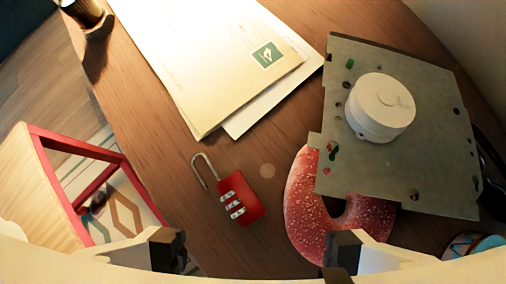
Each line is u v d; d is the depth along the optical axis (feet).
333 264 0.254
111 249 0.205
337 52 0.548
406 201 0.378
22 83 3.679
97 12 0.618
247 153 0.599
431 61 0.556
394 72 0.523
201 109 0.604
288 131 0.607
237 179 0.543
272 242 0.554
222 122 0.602
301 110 0.617
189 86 0.619
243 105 0.610
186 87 0.619
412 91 0.496
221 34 0.651
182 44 0.649
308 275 0.534
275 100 0.610
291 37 0.649
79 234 1.218
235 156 0.598
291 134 0.605
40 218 1.171
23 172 1.234
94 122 3.425
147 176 0.595
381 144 0.431
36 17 3.763
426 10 0.672
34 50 3.833
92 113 3.458
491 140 0.581
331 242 0.269
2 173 1.238
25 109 3.550
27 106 3.560
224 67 0.627
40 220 1.168
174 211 0.575
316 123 0.609
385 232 0.466
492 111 0.601
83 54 0.682
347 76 0.511
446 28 0.645
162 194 0.584
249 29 0.650
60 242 1.140
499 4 0.418
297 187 0.514
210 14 0.668
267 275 0.538
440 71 0.534
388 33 0.662
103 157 2.407
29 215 1.175
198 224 0.568
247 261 0.546
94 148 2.234
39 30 3.945
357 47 0.560
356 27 0.667
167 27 0.665
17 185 1.217
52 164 3.310
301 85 0.631
